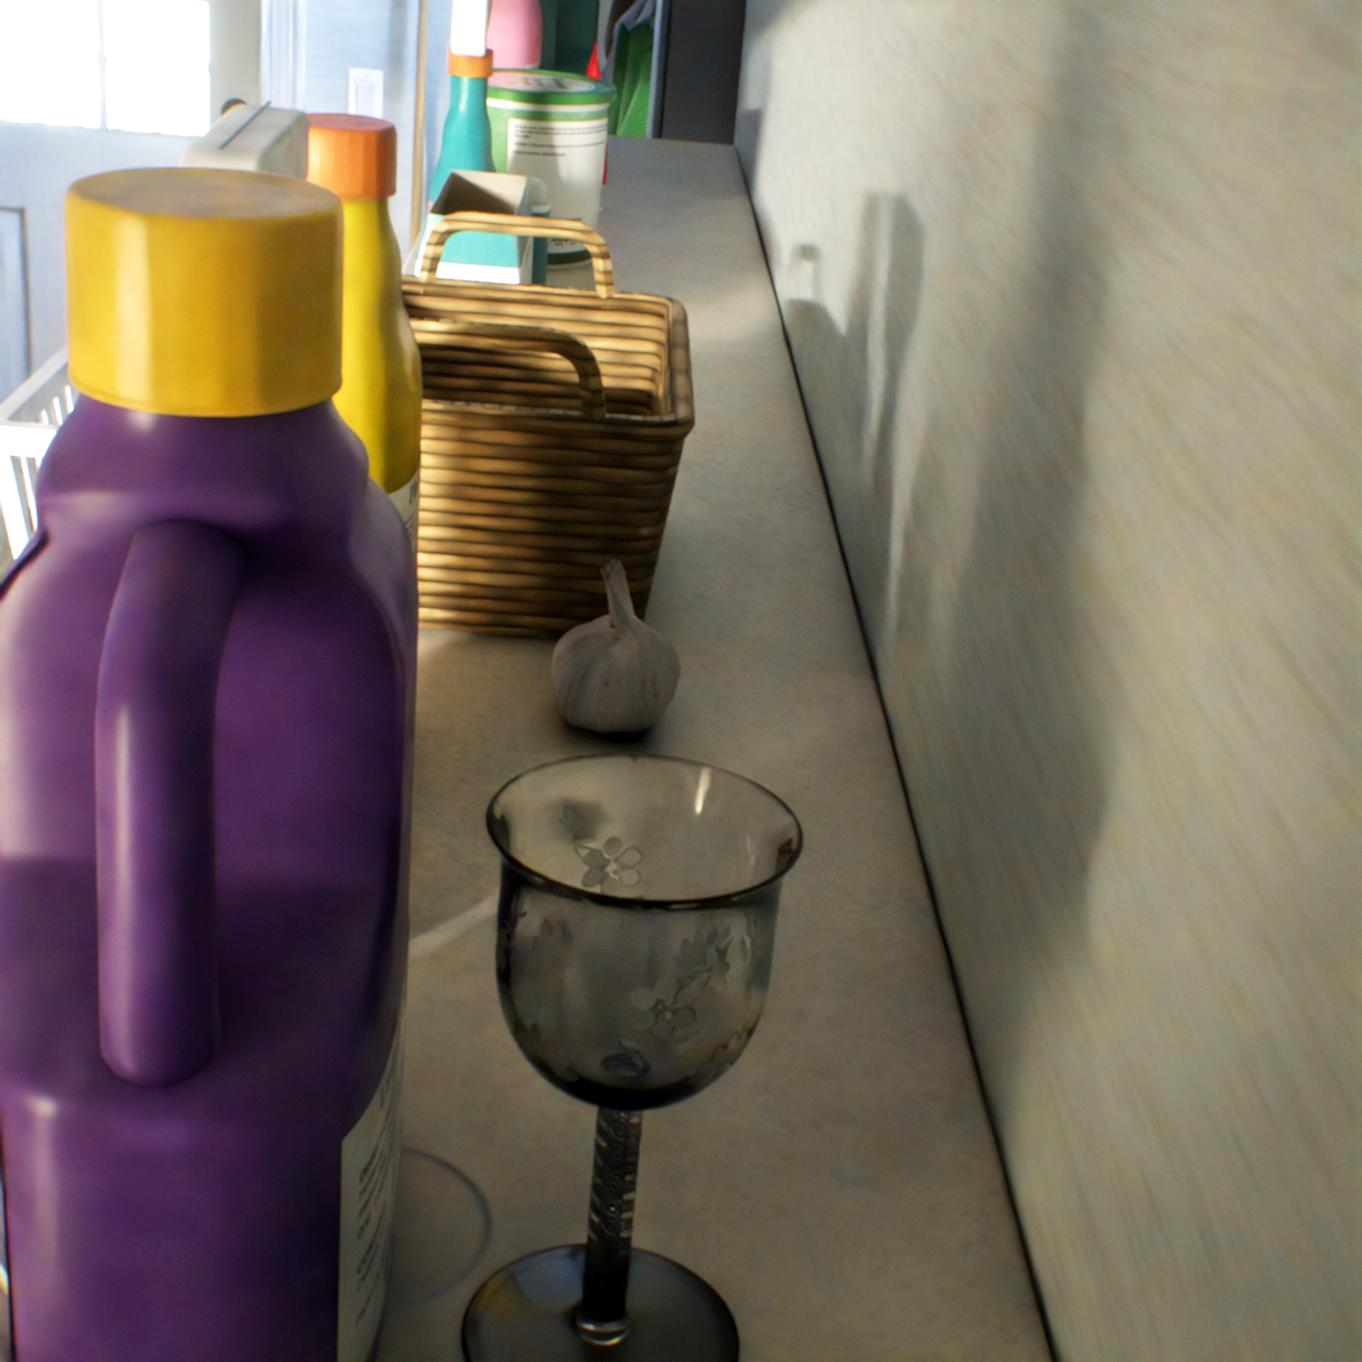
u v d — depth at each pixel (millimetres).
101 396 421
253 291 411
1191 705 467
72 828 459
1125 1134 497
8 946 450
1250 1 460
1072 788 572
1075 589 585
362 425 720
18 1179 435
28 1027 433
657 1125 621
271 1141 430
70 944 448
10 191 4436
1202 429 474
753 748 869
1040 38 687
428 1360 522
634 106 3189
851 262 1172
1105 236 579
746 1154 611
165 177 437
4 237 4480
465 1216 574
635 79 3205
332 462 437
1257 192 445
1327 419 393
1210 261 477
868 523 1025
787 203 1620
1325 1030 373
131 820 398
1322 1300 365
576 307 1113
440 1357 523
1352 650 372
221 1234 435
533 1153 603
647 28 3165
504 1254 561
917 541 870
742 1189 596
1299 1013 386
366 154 712
